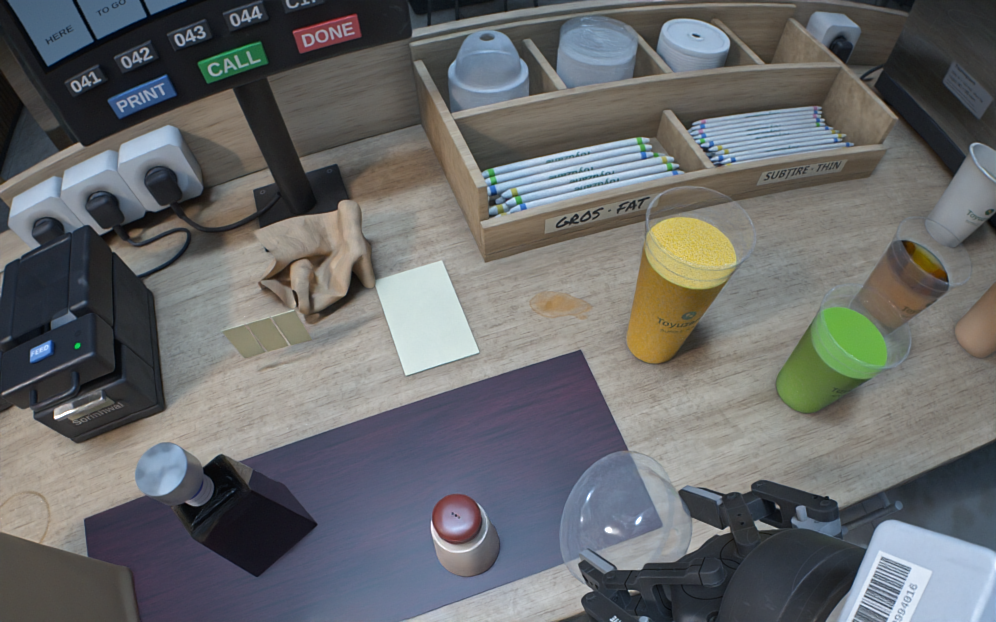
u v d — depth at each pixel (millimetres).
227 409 540
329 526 499
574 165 601
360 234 538
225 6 342
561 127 589
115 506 508
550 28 580
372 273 567
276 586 482
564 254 598
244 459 520
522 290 582
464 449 522
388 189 631
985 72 491
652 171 595
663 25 583
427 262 595
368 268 557
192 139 567
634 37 589
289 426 534
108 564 453
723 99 611
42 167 503
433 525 390
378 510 504
